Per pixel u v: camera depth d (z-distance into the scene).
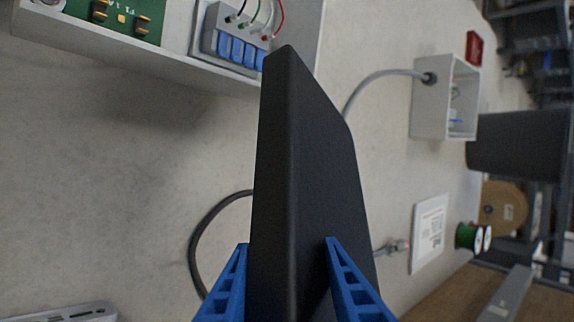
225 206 0.286
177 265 0.262
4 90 0.176
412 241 0.620
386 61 0.493
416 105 0.564
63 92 0.196
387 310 0.076
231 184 0.295
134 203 0.233
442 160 0.726
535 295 0.808
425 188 0.663
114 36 0.155
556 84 6.667
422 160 0.637
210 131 0.274
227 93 0.265
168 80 0.243
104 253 0.221
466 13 0.761
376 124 0.487
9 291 0.185
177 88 0.249
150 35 0.219
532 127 0.745
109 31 0.153
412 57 0.561
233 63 0.269
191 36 0.248
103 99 0.212
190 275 0.272
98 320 0.201
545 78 6.800
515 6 4.570
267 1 0.303
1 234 0.180
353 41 0.422
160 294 0.254
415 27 0.559
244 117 0.300
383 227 0.535
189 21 0.247
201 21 0.247
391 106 0.518
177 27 0.241
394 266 0.582
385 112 0.505
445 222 0.754
